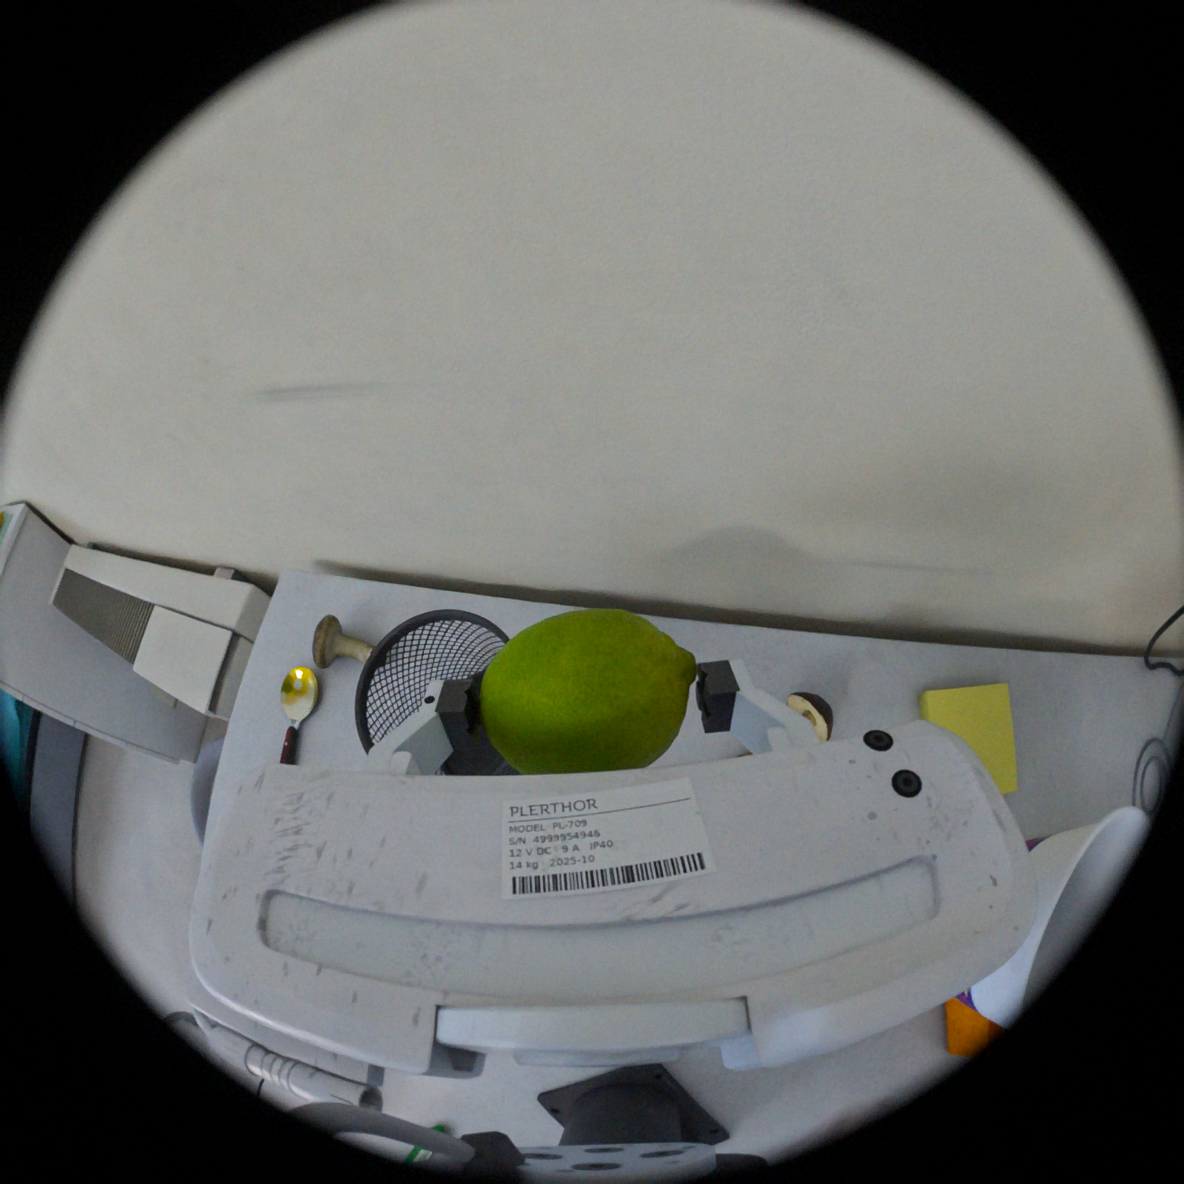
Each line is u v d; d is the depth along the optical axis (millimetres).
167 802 973
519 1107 152
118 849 878
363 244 117
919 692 249
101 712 703
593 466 208
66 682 595
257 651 325
